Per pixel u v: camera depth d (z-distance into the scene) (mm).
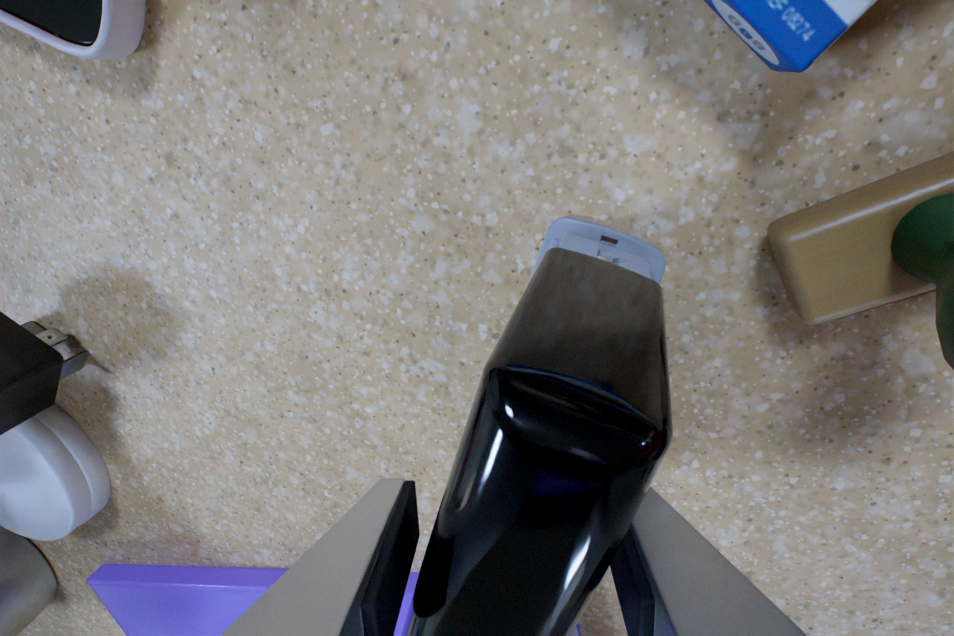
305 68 130
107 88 146
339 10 123
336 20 124
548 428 61
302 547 213
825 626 165
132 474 220
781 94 109
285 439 188
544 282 89
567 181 127
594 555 65
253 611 67
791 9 85
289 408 181
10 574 254
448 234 140
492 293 144
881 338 124
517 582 68
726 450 147
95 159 157
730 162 116
